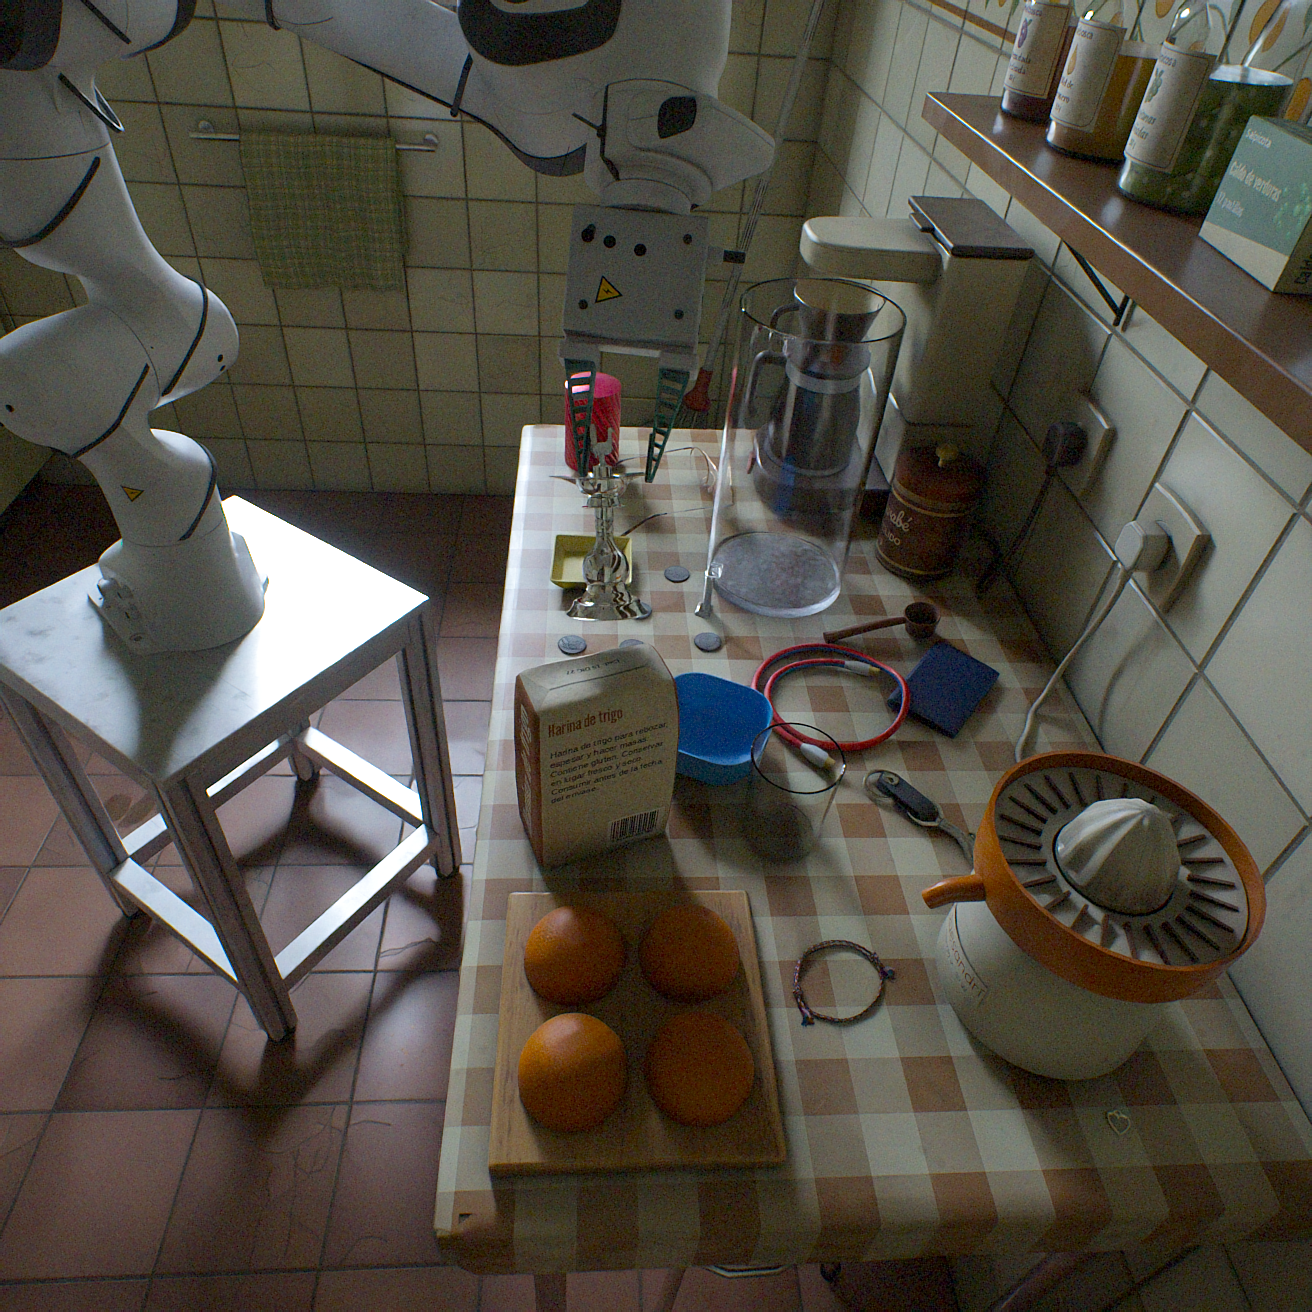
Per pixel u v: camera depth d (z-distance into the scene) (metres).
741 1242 0.547
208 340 0.949
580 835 0.692
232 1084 1.303
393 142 1.851
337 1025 1.375
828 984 0.656
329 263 1.999
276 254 1.970
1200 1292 0.713
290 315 2.133
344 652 1.111
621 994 0.625
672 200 0.604
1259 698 0.659
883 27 1.517
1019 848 0.569
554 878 0.707
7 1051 1.316
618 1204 0.542
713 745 0.815
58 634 1.102
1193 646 0.731
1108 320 0.855
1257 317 0.417
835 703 0.872
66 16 0.666
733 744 0.817
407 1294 1.131
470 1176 0.548
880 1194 0.555
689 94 0.556
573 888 0.702
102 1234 1.157
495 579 2.210
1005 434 1.060
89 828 1.326
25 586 2.079
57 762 1.239
